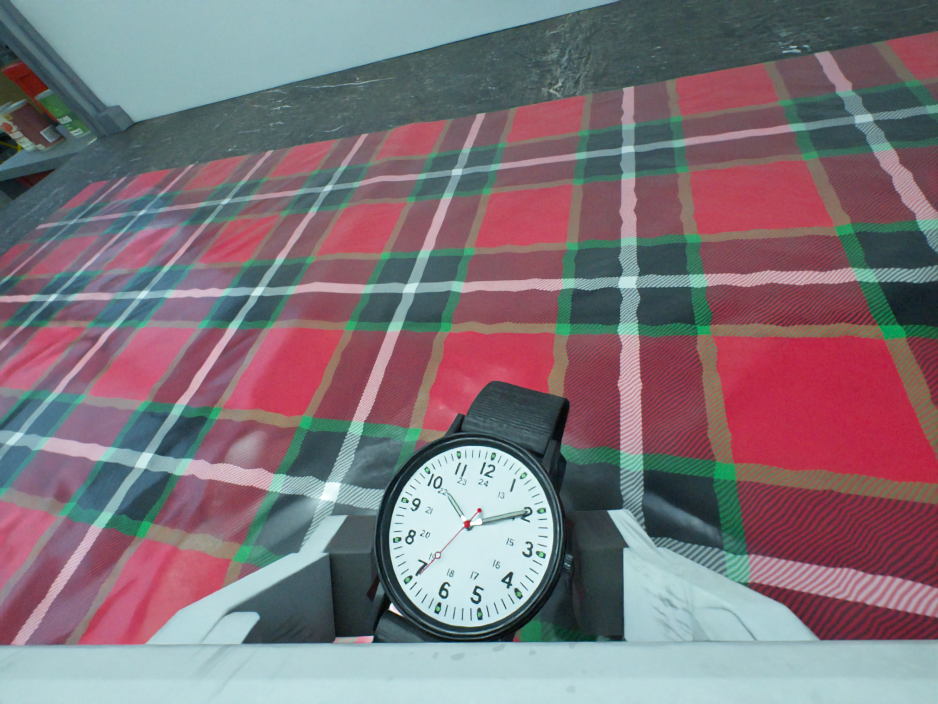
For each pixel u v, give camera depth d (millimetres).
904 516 142
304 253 352
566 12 532
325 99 590
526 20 548
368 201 371
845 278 202
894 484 148
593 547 77
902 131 250
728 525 154
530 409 94
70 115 1114
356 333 273
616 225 269
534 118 386
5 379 360
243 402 260
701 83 344
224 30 645
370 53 625
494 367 226
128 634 189
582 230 274
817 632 131
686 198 266
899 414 161
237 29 639
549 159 337
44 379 343
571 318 232
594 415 194
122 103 799
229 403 265
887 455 154
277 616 69
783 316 198
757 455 166
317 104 586
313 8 593
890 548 138
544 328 233
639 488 170
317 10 594
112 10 658
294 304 309
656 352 205
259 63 675
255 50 660
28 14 694
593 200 290
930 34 300
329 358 266
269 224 402
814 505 151
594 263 253
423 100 488
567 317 234
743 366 189
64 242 525
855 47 316
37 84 1228
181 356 310
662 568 69
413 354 248
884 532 141
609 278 243
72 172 726
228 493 223
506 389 102
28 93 1259
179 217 473
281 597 70
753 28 378
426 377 235
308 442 230
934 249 198
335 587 79
